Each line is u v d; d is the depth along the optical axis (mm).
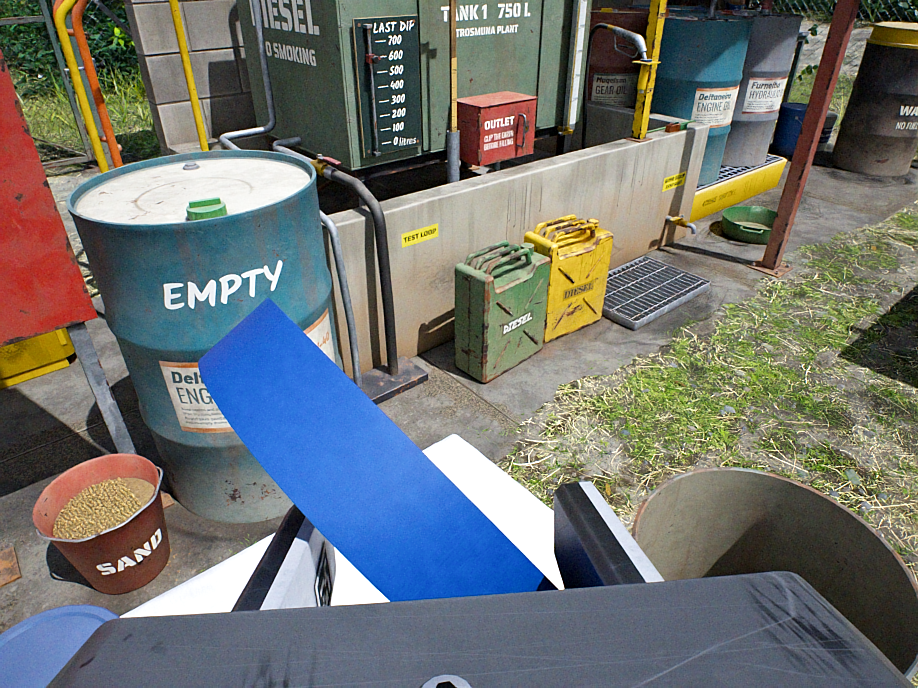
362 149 2148
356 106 2060
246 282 1301
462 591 114
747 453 1900
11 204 1180
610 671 63
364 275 2021
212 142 2732
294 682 63
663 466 1852
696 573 1132
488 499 622
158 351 1339
